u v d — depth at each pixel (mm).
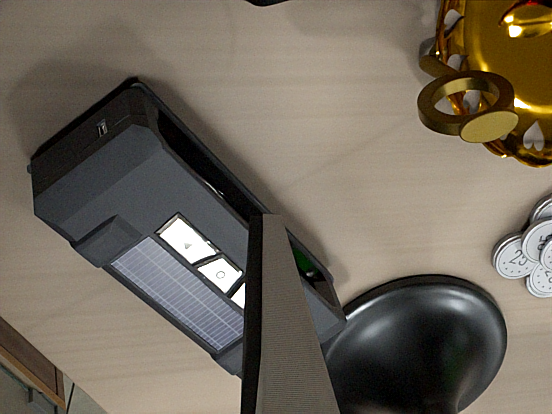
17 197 363
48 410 1367
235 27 345
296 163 386
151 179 331
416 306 441
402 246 427
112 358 423
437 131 333
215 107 362
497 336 469
